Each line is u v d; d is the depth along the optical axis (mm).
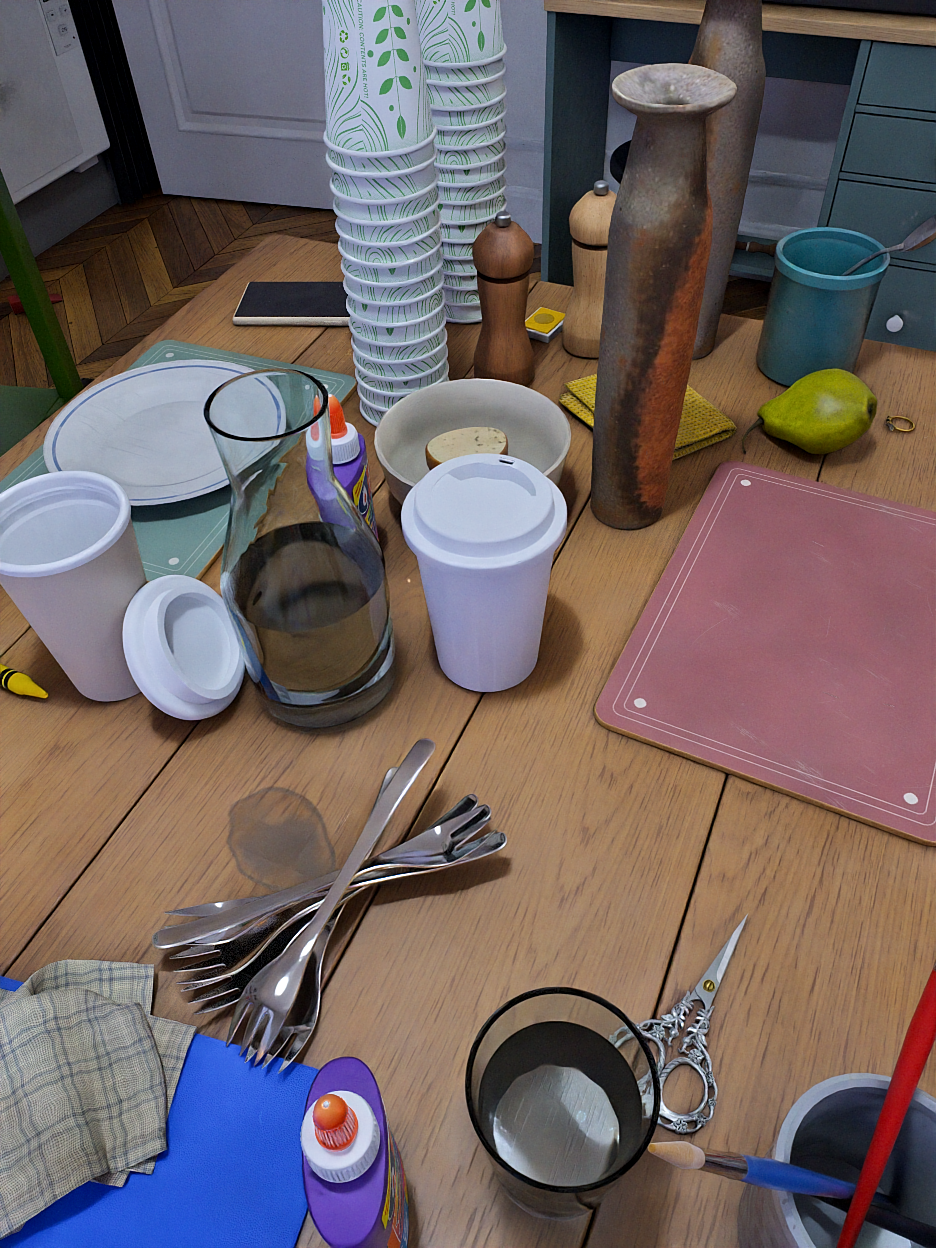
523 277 784
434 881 533
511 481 568
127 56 2655
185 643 600
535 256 2597
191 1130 447
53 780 588
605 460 685
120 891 535
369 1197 338
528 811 561
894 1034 469
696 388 846
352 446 614
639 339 601
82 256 2688
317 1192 340
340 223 710
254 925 500
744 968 494
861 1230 408
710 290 825
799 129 2201
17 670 649
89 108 2583
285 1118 449
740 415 817
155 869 544
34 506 584
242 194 2862
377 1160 345
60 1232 421
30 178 2468
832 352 808
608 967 497
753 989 486
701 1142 440
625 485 691
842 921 509
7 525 574
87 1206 427
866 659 623
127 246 2720
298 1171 434
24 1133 424
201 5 2507
